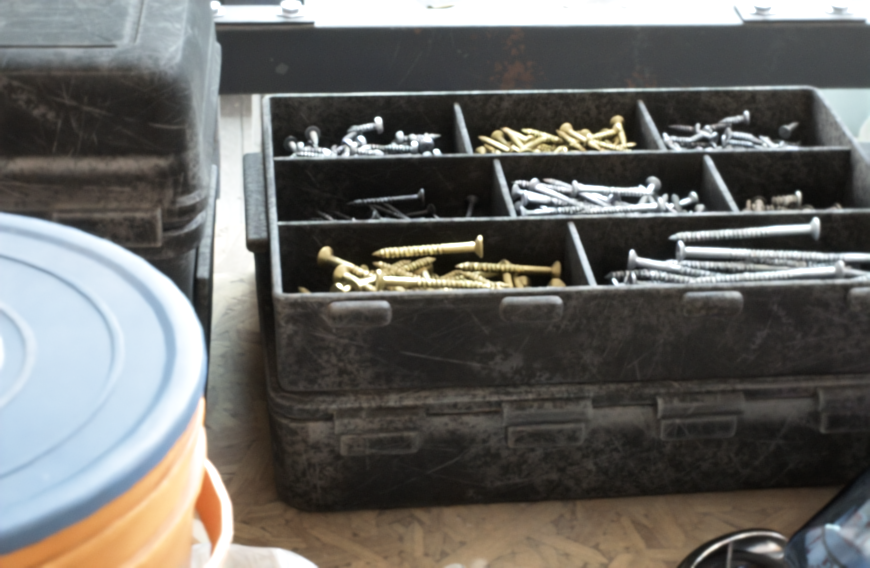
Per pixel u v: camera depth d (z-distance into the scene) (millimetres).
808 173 999
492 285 878
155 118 802
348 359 851
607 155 982
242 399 971
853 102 3185
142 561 505
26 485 480
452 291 840
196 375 527
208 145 869
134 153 807
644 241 925
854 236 935
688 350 867
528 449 879
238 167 3043
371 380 857
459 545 866
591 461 887
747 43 1370
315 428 858
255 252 893
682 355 868
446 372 859
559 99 1046
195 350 539
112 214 809
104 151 805
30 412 510
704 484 902
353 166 971
